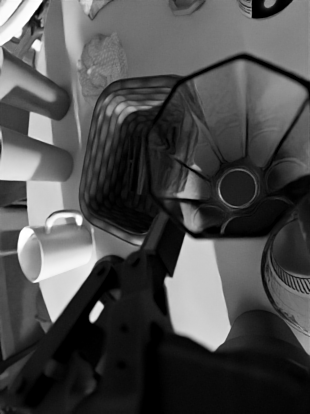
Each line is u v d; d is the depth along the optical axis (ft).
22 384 0.169
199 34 0.694
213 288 0.703
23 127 2.930
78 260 0.950
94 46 0.856
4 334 2.794
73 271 1.140
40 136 1.307
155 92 0.569
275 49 0.565
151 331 0.199
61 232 0.884
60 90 1.049
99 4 0.942
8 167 0.785
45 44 1.279
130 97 0.647
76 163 1.093
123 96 0.654
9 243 3.095
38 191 1.331
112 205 0.828
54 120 1.210
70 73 1.117
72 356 0.202
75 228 0.978
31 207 1.394
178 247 0.326
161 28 0.780
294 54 0.538
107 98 0.659
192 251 0.743
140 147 0.824
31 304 3.316
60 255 0.834
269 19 0.567
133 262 0.243
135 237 0.604
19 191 1.962
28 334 3.187
